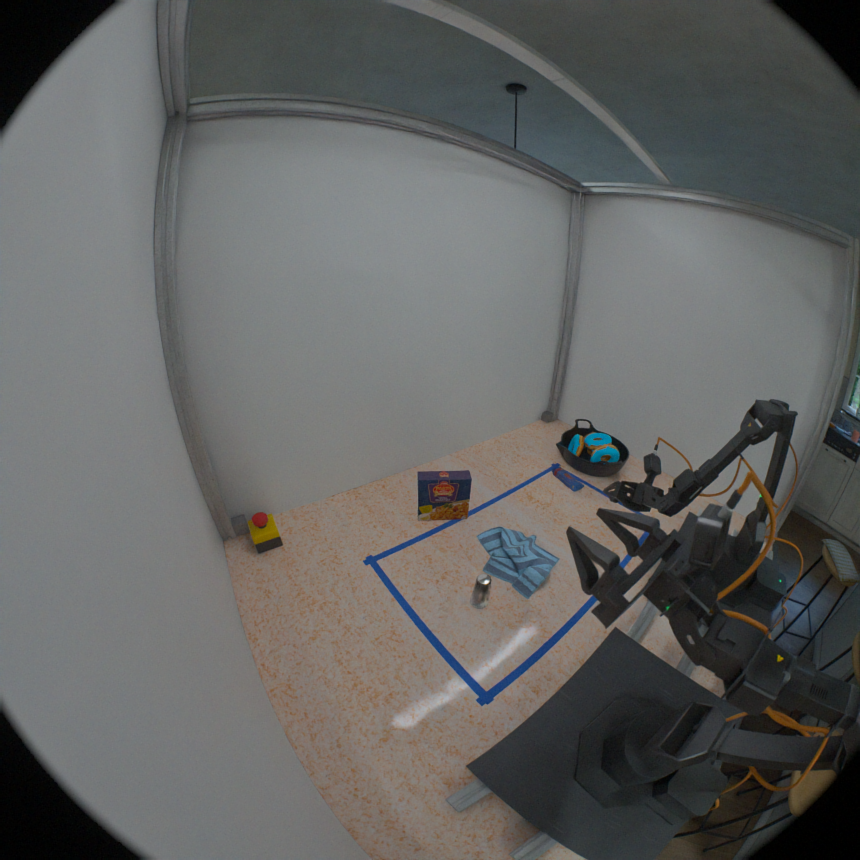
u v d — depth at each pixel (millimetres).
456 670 470
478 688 437
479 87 1208
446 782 277
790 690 87
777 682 102
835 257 339
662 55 498
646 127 1212
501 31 235
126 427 236
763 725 465
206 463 595
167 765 56
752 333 680
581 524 824
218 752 119
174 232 406
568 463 1076
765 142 657
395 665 473
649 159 582
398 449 981
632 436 1142
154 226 357
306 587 605
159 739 69
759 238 556
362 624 545
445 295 875
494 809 229
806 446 570
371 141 567
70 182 68
